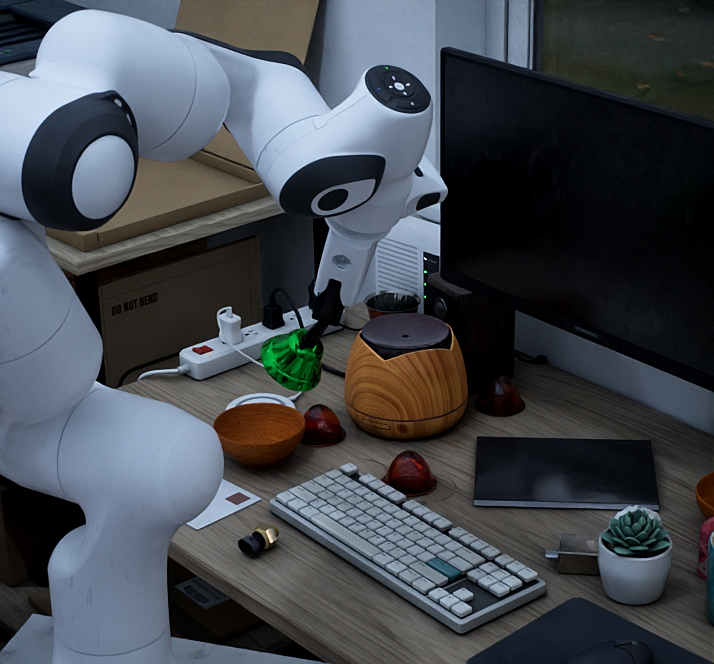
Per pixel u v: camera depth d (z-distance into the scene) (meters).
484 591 2.049
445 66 2.315
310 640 2.014
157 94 1.505
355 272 1.916
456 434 2.439
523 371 2.614
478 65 2.267
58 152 1.379
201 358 2.595
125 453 1.585
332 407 2.520
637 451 2.364
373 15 2.744
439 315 2.526
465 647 1.982
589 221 2.194
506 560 2.086
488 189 2.318
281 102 1.765
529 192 2.261
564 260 2.247
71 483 1.619
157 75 1.501
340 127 1.746
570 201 2.210
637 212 2.129
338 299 1.985
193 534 2.212
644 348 2.184
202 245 3.071
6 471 1.665
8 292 1.445
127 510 1.601
